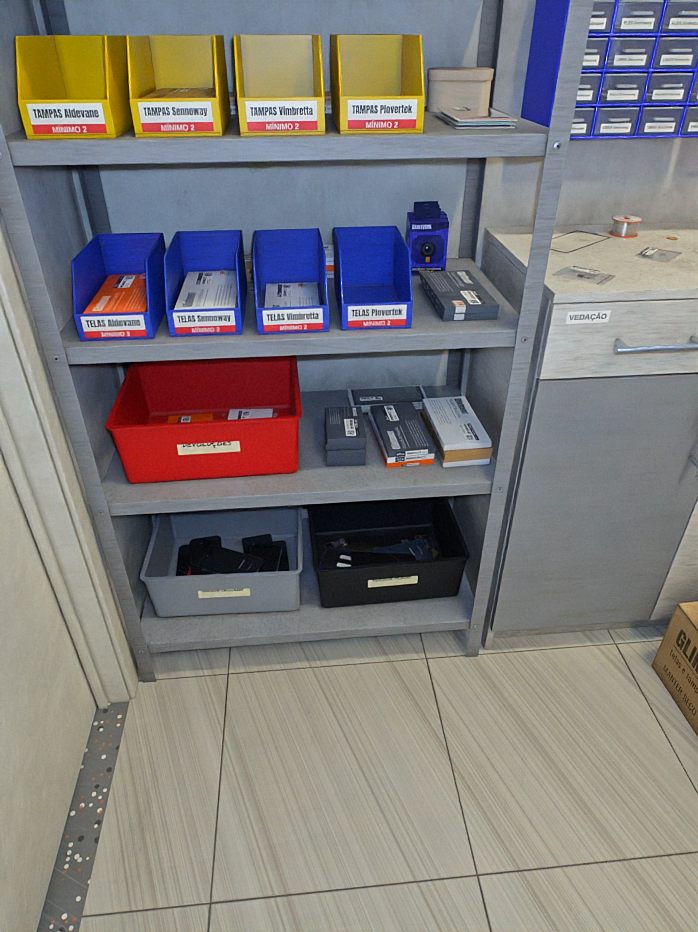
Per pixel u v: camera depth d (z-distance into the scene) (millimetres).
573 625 1421
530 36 1116
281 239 1100
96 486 1090
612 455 1156
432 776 1220
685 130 1140
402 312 992
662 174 1271
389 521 1626
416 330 1002
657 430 1133
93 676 1281
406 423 1271
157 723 1314
